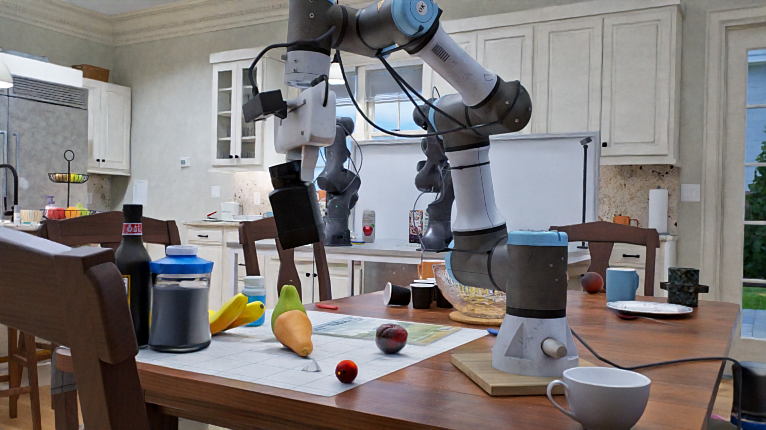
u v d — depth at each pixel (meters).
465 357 1.073
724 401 3.777
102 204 7.169
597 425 0.742
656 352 1.229
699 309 1.850
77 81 6.234
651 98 4.229
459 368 1.049
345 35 0.951
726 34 4.362
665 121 4.186
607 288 1.936
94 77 6.759
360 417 0.818
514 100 0.969
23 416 3.226
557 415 0.820
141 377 1.010
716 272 4.345
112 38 7.227
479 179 1.069
